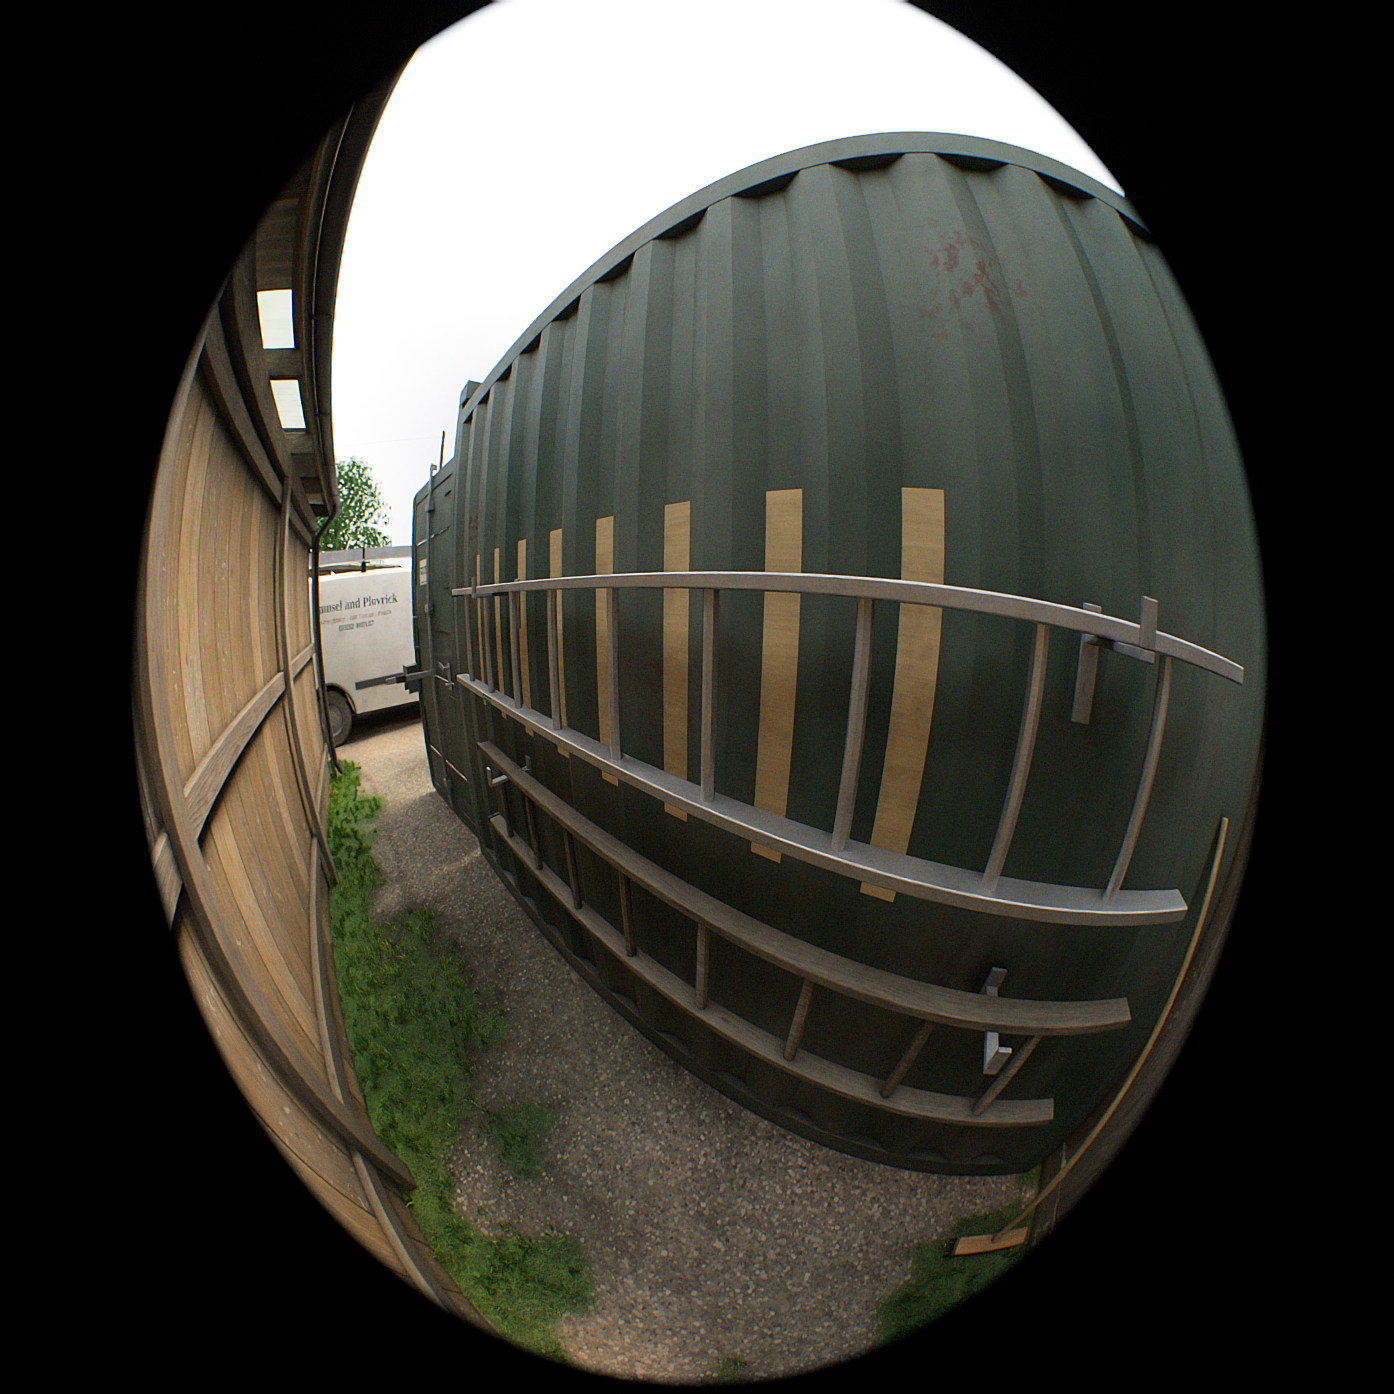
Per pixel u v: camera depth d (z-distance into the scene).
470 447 1.542
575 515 0.993
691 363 0.736
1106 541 0.279
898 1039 0.565
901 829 0.589
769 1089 0.825
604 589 0.996
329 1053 0.351
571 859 1.070
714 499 0.712
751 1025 0.744
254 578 0.657
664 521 0.839
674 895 0.769
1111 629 0.233
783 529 0.668
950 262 0.336
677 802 0.707
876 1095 0.497
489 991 1.236
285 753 1.022
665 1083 1.009
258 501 0.602
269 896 0.431
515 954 1.489
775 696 0.724
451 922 1.543
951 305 0.368
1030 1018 0.298
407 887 1.648
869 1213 0.402
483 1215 0.300
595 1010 1.295
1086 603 0.314
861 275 0.456
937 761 0.529
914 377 0.469
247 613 0.590
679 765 0.904
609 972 1.271
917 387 0.470
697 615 0.787
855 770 0.507
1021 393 0.342
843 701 0.607
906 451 0.508
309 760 1.592
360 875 1.522
